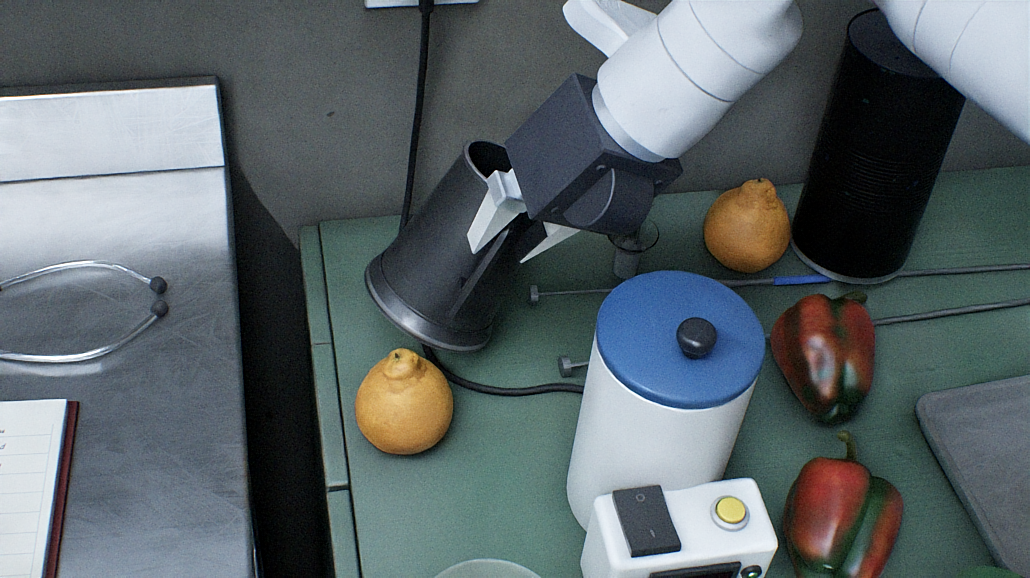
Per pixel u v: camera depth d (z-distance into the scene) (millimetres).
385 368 875
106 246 923
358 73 964
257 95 962
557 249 1067
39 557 740
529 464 921
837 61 1046
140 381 845
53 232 929
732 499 803
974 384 1002
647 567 781
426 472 910
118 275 906
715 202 1049
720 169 1116
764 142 1101
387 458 915
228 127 979
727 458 827
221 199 964
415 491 898
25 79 913
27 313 877
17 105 909
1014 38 577
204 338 874
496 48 971
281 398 1240
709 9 711
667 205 1112
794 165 1130
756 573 805
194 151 970
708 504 808
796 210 1079
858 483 842
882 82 933
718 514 798
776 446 948
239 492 794
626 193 782
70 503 780
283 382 1223
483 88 998
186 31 908
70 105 917
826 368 924
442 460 917
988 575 857
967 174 1170
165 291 899
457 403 952
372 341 986
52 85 915
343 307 1007
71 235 928
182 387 845
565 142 784
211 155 976
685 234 1090
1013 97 579
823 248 1044
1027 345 1034
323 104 980
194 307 891
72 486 788
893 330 1034
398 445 885
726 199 1034
